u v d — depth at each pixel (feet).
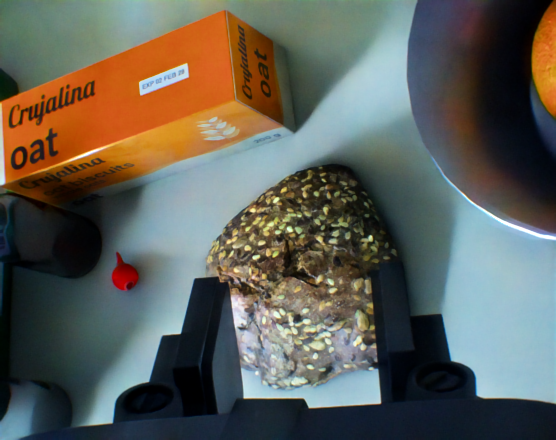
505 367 1.693
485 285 1.738
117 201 2.175
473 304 1.742
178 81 1.890
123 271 2.070
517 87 1.744
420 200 1.829
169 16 2.206
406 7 1.921
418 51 1.648
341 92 1.955
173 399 0.644
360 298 1.749
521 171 1.648
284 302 1.780
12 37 2.437
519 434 0.496
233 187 2.035
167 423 0.534
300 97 1.999
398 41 1.915
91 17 2.321
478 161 1.622
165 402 0.650
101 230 2.181
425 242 1.808
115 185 2.132
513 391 1.678
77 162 1.999
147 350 2.060
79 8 2.345
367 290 1.748
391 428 0.509
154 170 2.080
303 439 0.508
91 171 2.048
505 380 1.688
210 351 0.682
